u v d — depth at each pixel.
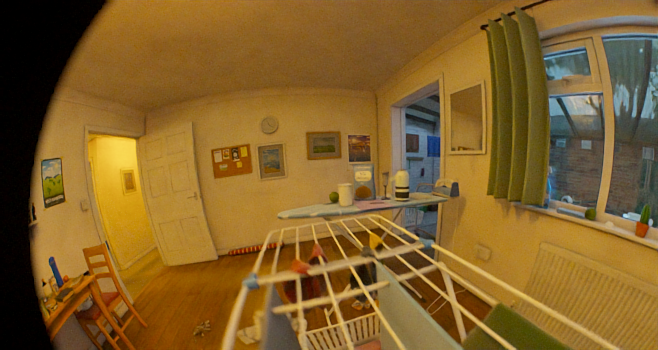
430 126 4.083
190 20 0.361
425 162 4.304
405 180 1.105
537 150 0.718
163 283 1.277
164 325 0.786
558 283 0.740
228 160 1.912
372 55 1.444
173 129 1.287
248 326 1.077
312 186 2.581
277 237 2.533
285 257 2.212
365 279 0.517
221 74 1.158
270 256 2.220
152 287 1.144
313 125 2.326
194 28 0.446
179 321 0.896
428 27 0.977
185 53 0.618
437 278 1.764
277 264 2.030
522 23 0.478
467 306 1.338
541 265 0.846
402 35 1.111
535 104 0.639
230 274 1.721
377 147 2.858
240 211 2.179
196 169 1.715
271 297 0.300
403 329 0.347
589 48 0.356
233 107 1.732
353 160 2.747
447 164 1.580
